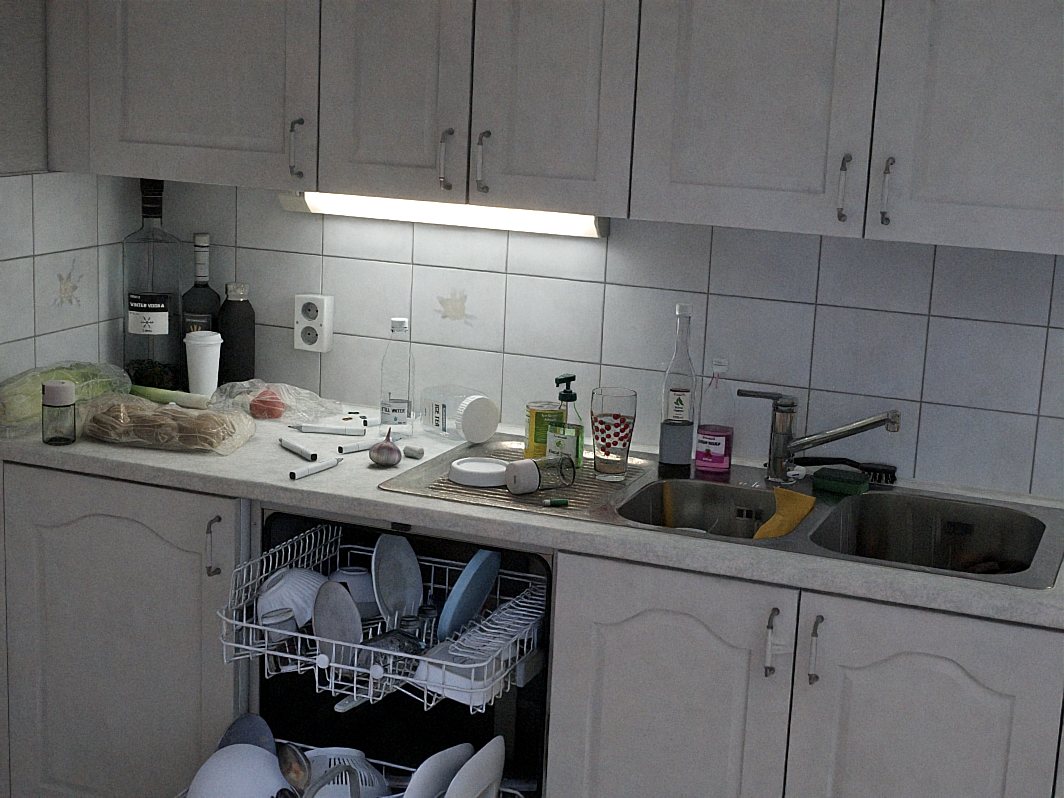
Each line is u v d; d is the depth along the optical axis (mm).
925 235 2690
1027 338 2981
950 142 2650
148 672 3088
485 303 3362
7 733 3246
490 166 2949
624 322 3259
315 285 3500
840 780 2622
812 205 2749
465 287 3372
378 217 3363
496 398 3390
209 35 3112
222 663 3022
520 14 2879
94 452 3046
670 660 2692
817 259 3096
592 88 2857
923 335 3048
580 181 2892
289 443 3123
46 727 3203
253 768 2748
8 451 3080
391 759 3449
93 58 3215
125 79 3200
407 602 3096
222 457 3052
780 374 3161
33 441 3106
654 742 2729
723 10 2747
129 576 3065
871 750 2593
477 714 3493
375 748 3438
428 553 3468
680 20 2779
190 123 3161
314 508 2857
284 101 3082
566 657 2761
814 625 2558
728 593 2635
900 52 2654
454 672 2688
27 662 3191
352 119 3038
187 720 3074
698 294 3193
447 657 2740
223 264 3574
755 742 2663
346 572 3074
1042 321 2966
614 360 3280
